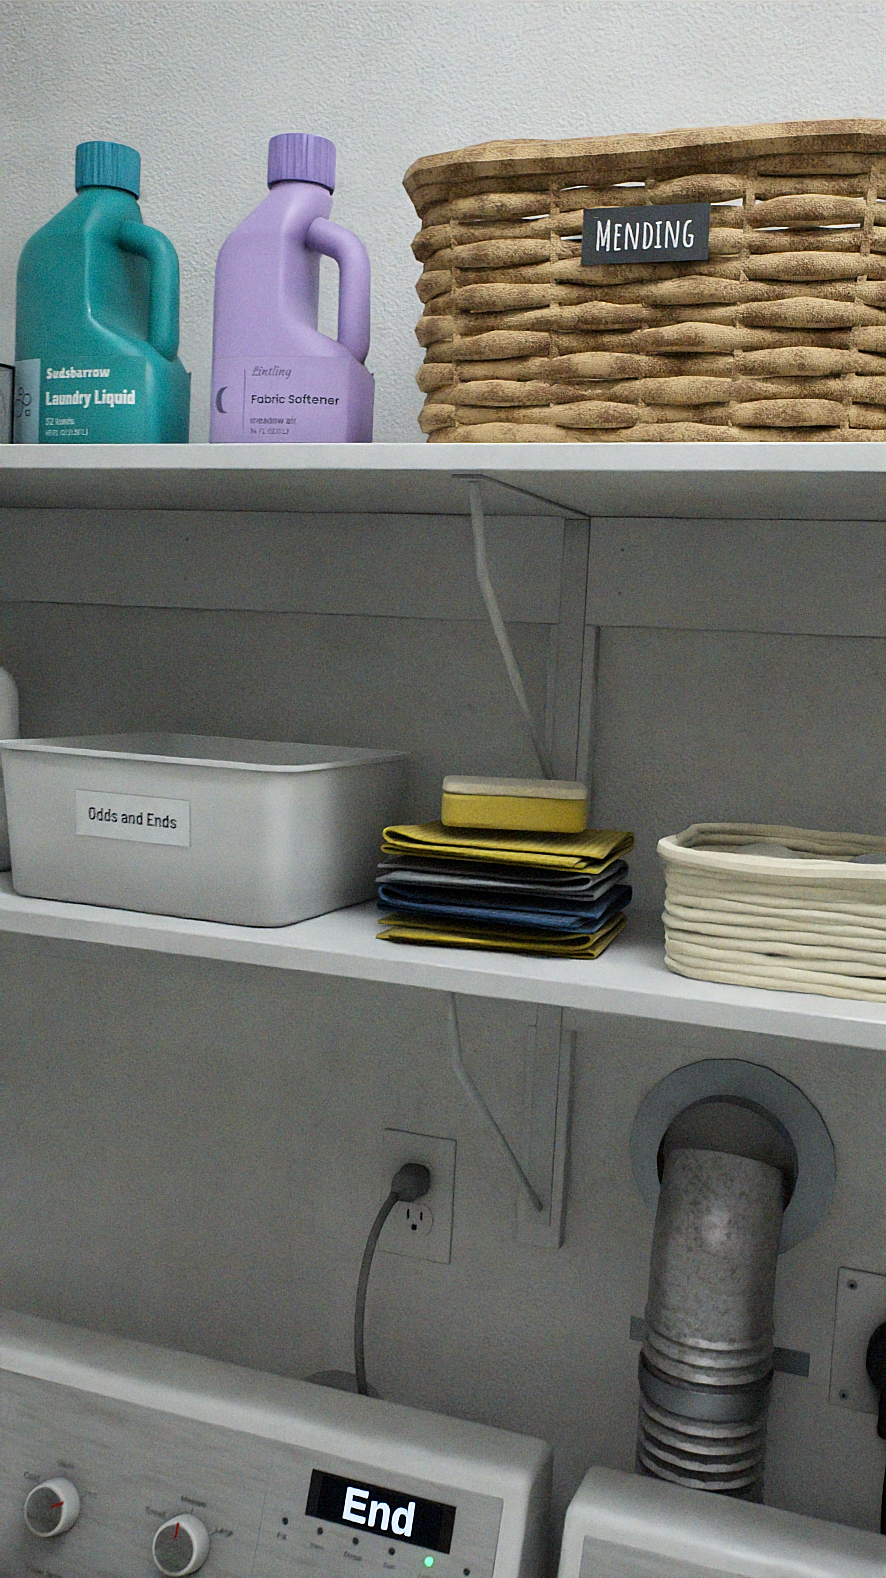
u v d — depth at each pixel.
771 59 1.155
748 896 0.946
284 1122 1.369
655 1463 1.163
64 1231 1.465
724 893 0.952
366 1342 1.354
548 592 1.228
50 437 1.187
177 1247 1.420
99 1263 1.453
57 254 1.174
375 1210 1.342
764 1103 1.204
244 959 1.031
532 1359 1.297
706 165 0.905
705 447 0.895
